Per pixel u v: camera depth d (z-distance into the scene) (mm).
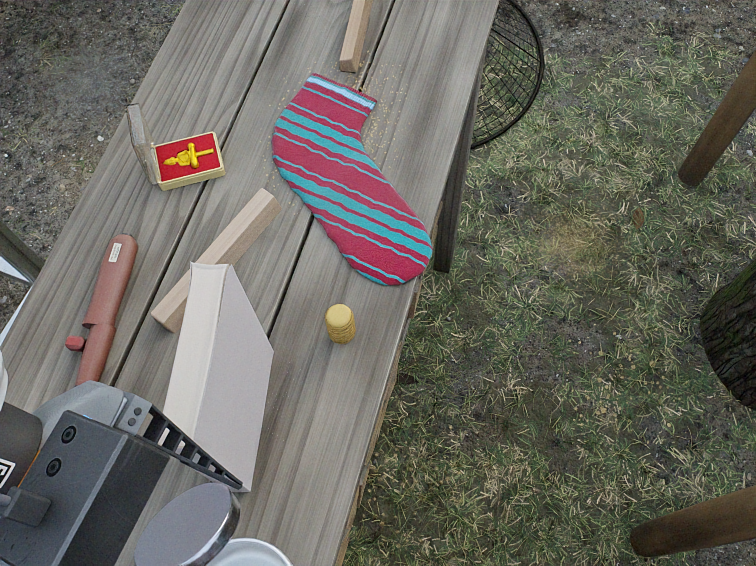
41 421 359
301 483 610
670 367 1554
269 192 737
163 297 689
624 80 1894
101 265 682
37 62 1976
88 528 292
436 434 1506
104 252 712
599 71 1909
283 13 854
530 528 1421
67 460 307
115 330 664
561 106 1863
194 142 751
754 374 1432
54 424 355
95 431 310
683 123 1829
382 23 833
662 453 1476
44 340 673
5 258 1404
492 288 1639
